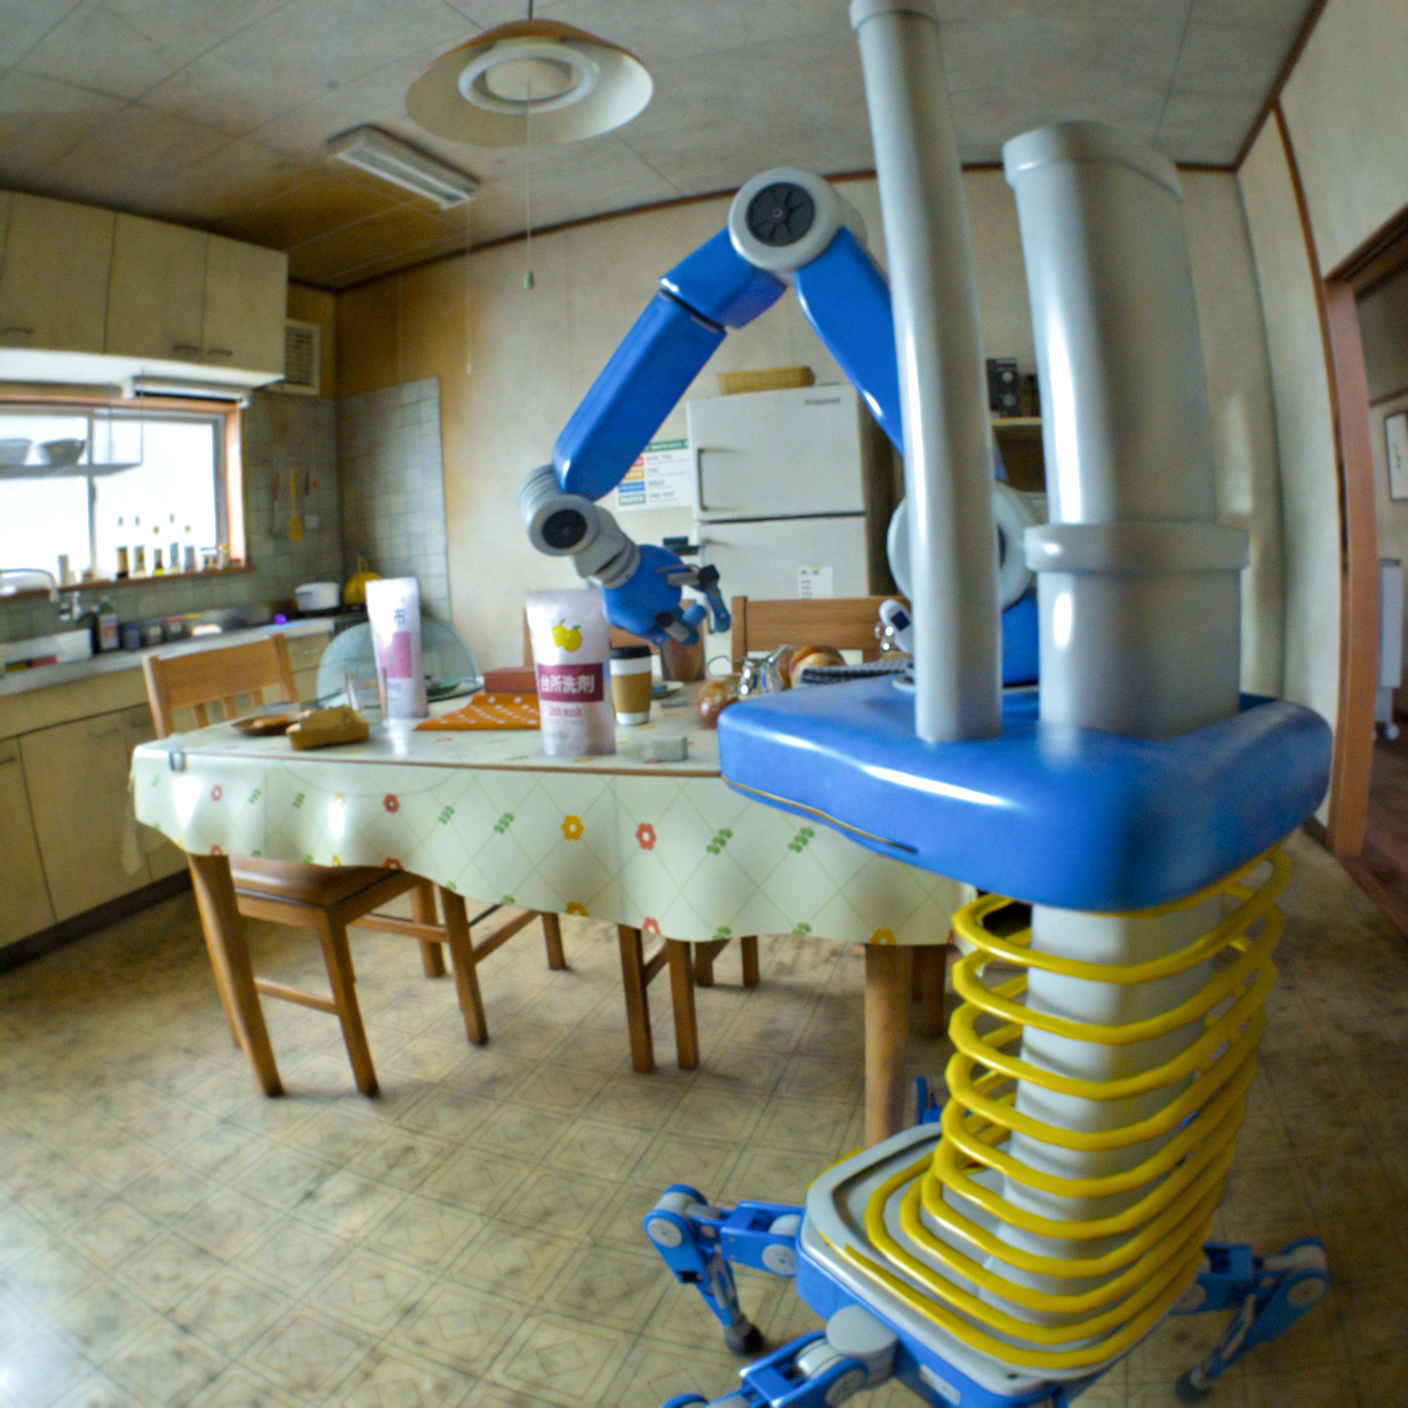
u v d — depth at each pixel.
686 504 3.460
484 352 3.618
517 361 3.577
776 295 0.741
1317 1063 1.304
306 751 1.214
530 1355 0.894
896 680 0.716
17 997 1.732
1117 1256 0.527
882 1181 0.861
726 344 3.295
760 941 2.178
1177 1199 0.570
